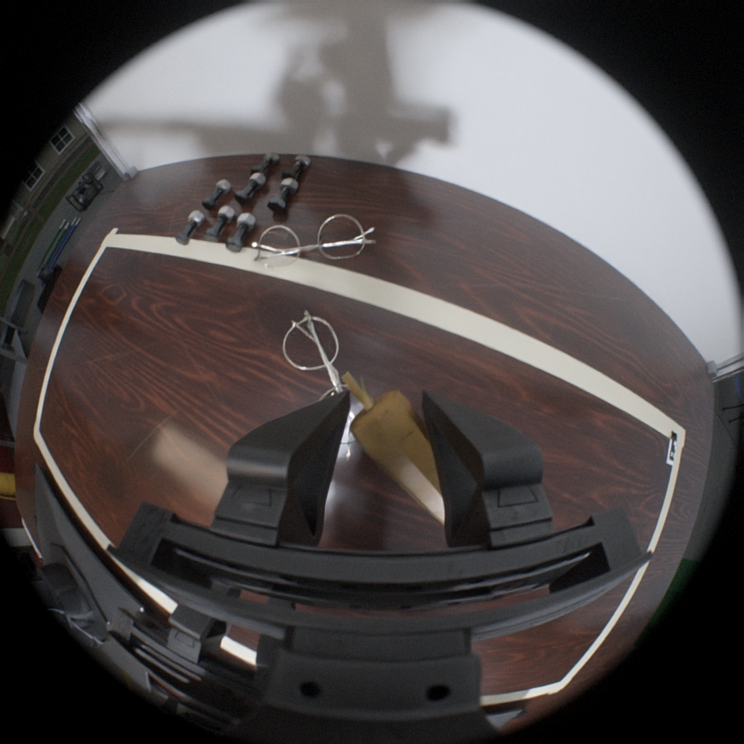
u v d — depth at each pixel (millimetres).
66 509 241
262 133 315
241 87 215
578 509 217
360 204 315
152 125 272
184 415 266
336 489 243
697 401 216
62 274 369
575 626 169
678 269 176
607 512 51
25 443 275
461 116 208
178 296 302
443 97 190
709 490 715
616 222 214
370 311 279
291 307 286
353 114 255
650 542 181
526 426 244
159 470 254
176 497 246
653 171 102
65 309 334
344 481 244
